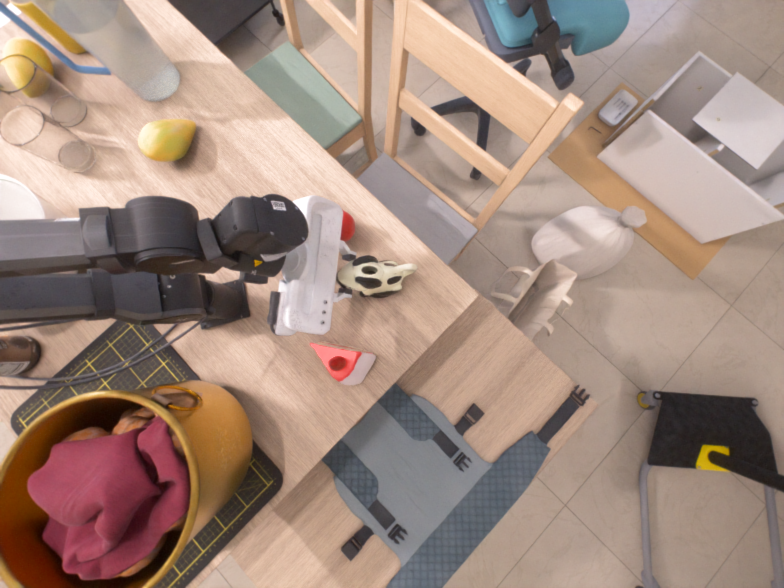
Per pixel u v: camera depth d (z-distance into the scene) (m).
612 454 1.185
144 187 0.571
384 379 0.515
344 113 0.911
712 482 1.168
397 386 0.779
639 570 1.123
